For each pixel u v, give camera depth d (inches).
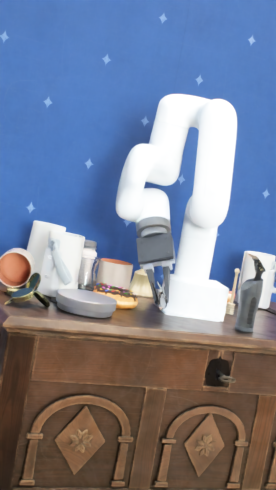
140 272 83.42
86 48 84.88
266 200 95.16
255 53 91.82
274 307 91.02
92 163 86.99
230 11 89.98
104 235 88.70
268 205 95.36
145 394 68.97
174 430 70.29
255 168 94.02
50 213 86.18
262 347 71.58
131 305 74.29
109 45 85.70
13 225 84.96
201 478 72.36
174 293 76.18
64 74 84.47
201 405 71.24
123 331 66.86
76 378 66.51
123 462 69.01
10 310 65.55
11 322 63.30
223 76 90.86
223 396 71.89
